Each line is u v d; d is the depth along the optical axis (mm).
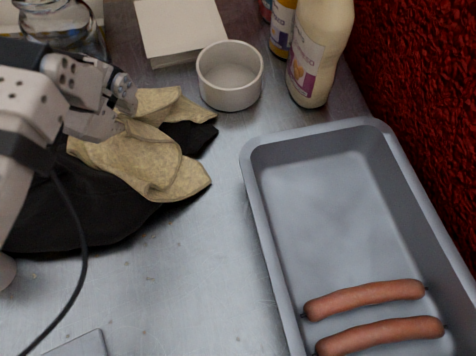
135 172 440
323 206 447
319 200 451
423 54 409
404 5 427
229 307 395
